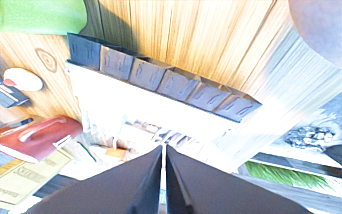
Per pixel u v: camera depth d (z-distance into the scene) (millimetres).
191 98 101
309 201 705
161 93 105
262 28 90
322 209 672
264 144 171
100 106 144
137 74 98
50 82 184
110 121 161
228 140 182
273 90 118
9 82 162
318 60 95
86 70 104
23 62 169
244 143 179
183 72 119
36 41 141
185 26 100
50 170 352
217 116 106
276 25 87
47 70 169
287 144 1076
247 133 164
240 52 103
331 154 966
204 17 93
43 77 180
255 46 98
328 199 727
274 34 91
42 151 182
